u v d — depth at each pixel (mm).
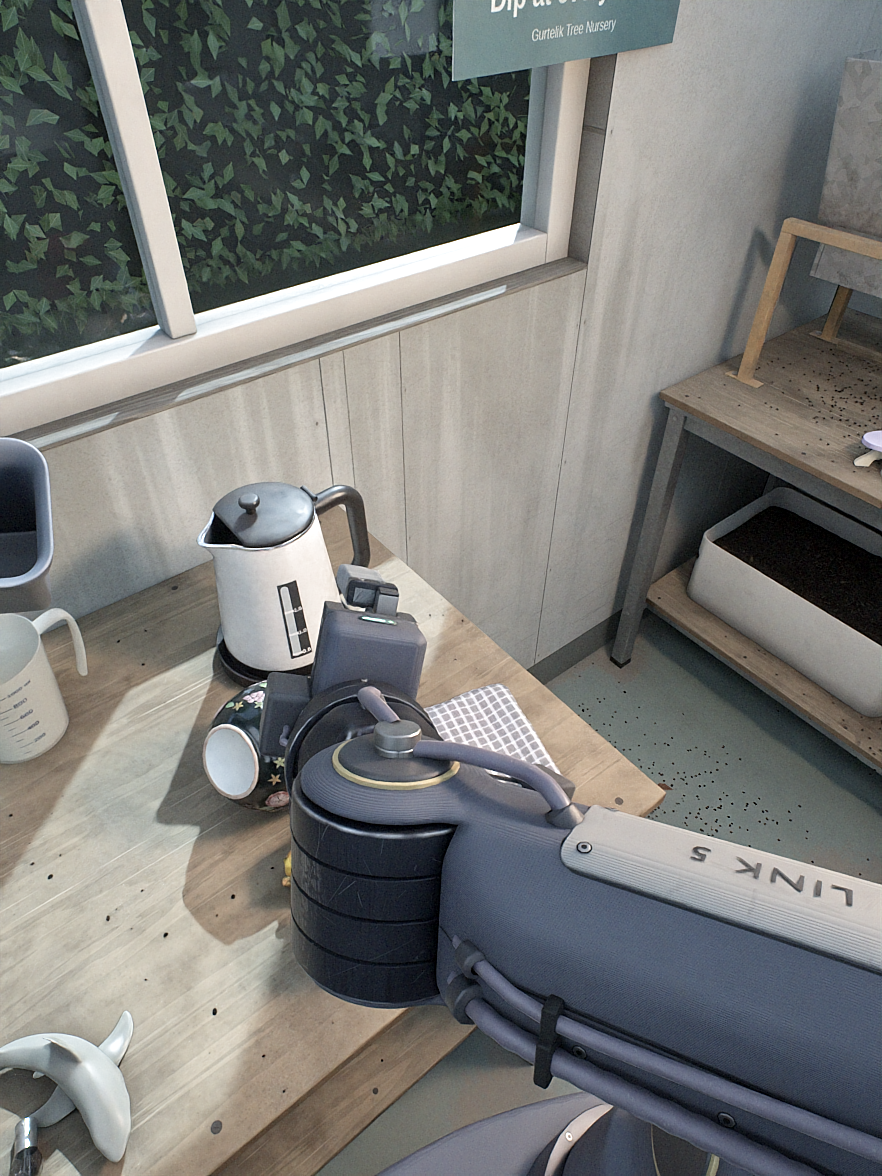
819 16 1313
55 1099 626
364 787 230
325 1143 1155
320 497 896
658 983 182
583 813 226
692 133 1275
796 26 1291
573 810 219
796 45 1317
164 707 930
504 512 1543
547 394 1419
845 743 1700
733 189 1426
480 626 1731
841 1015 167
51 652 996
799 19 1286
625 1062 188
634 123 1183
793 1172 166
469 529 1501
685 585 2055
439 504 1401
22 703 814
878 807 1834
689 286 1509
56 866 780
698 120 1267
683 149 1283
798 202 1584
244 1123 620
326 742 292
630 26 1070
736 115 1319
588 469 1649
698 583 1965
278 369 1027
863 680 1690
